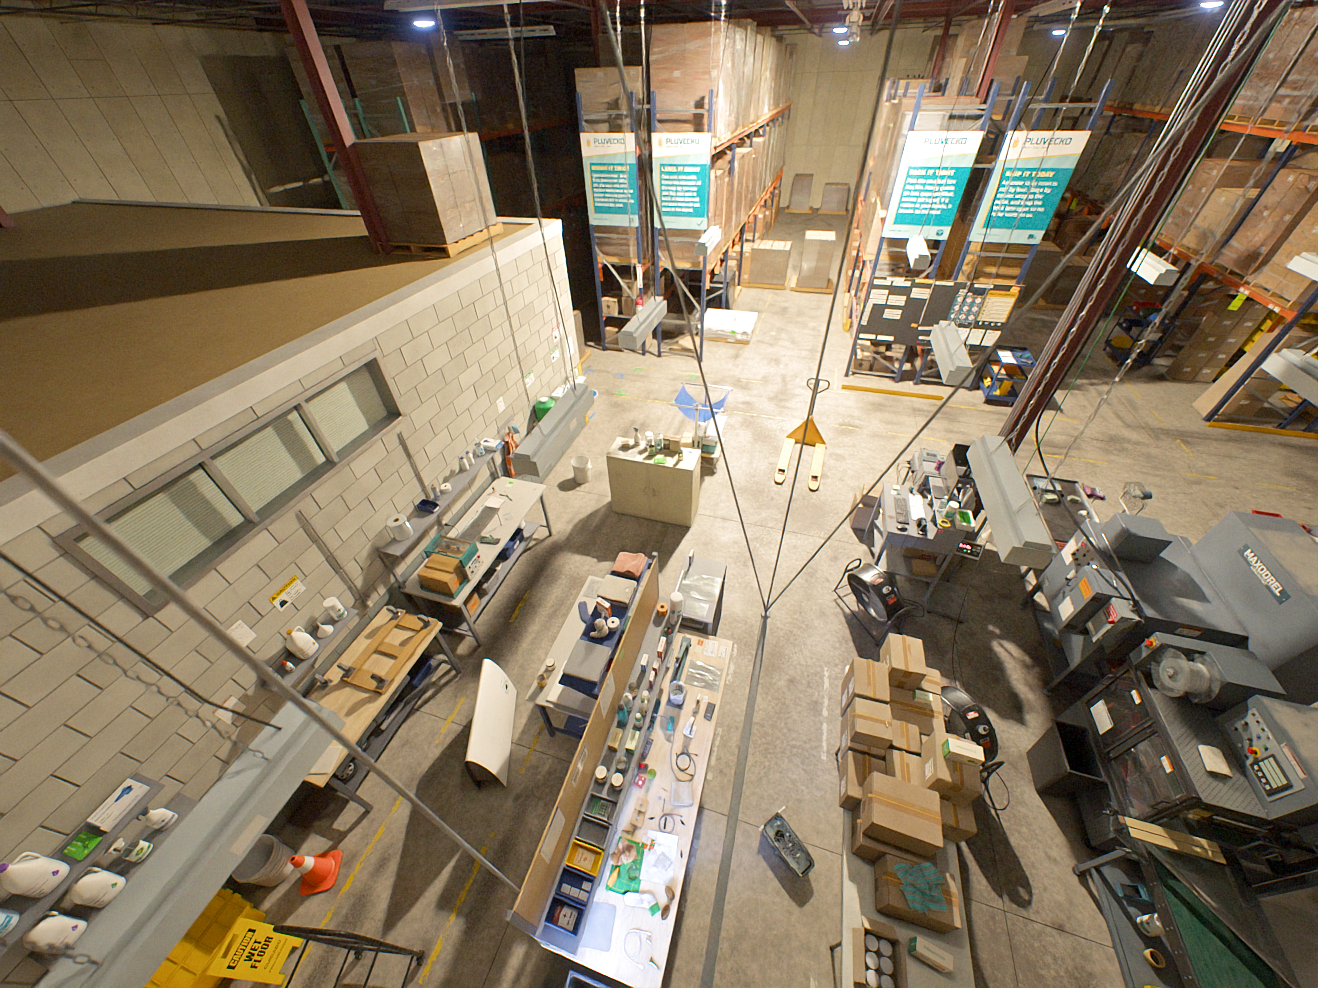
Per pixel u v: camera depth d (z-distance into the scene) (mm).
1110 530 4433
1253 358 8035
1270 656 3582
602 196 9122
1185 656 3568
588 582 5011
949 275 8540
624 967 2837
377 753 4438
